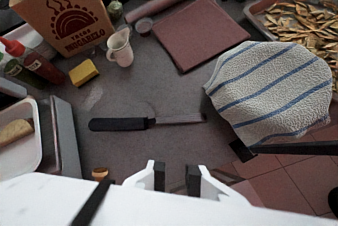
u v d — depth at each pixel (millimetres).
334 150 132
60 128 334
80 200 55
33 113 322
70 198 56
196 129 335
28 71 419
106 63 466
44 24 388
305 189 950
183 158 320
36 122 286
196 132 332
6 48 336
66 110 388
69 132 362
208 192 80
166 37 427
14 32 508
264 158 1056
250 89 277
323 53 323
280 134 247
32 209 51
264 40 369
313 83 251
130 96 404
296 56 270
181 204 52
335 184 926
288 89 264
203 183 83
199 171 90
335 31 335
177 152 327
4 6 513
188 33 413
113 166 350
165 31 436
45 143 294
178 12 449
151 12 465
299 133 237
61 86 477
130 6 533
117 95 415
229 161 298
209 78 369
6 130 304
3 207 52
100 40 493
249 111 256
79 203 54
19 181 68
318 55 324
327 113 235
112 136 377
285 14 377
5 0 501
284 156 1033
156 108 375
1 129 331
